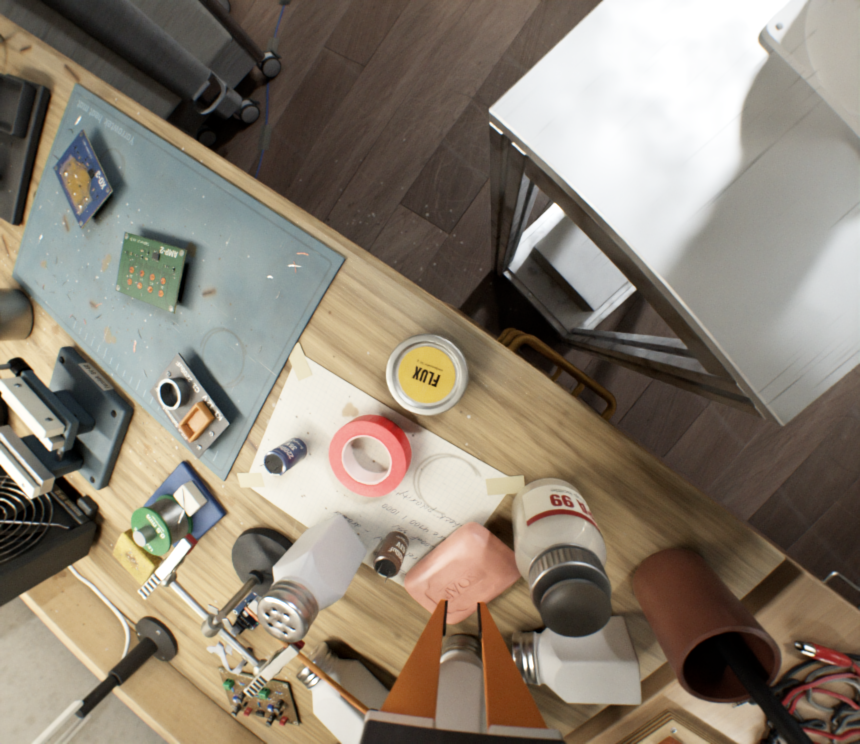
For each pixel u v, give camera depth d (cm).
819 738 24.0
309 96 104.3
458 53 94.3
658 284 22.1
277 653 22.3
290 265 27.1
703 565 22.3
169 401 29.3
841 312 19.2
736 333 20.7
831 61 16.2
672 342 35.9
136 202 29.4
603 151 20.8
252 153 110.5
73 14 53.9
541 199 96.1
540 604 16.4
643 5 19.0
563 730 28.5
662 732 25.4
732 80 18.7
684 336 25.0
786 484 92.0
